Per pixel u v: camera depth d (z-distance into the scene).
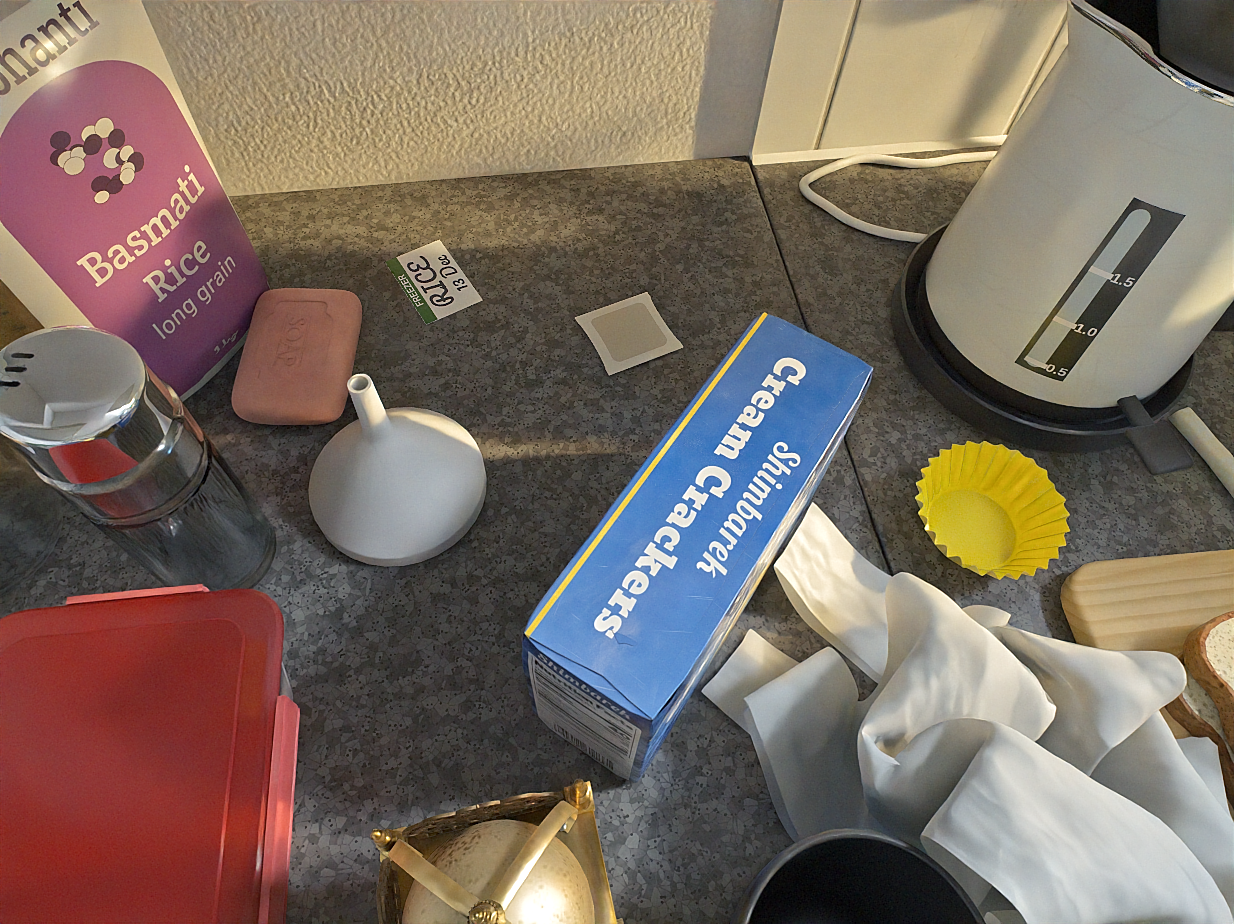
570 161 0.603
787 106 0.582
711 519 0.327
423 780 0.392
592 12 0.510
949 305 0.488
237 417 0.489
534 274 0.554
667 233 0.577
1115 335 0.429
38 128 0.361
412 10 0.491
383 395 0.501
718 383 0.360
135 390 0.313
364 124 0.551
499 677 0.418
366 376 0.385
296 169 0.572
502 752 0.399
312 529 0.455
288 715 0.343
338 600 0.435
